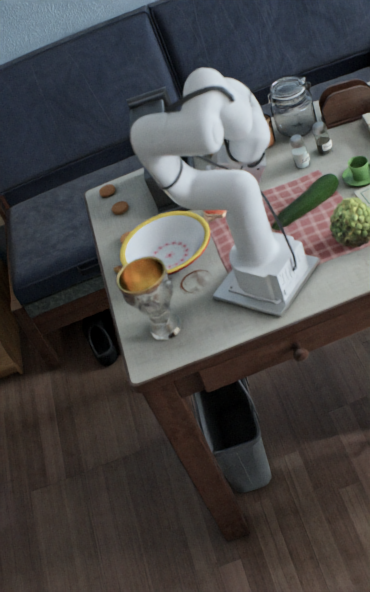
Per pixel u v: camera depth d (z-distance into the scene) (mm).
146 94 2008
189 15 2610
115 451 2494
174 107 1392
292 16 2679
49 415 2687
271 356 1686
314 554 2042
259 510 2191
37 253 2603
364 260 1693
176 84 2772
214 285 1781
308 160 1967
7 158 2780
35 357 2910
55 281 2571
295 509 2158
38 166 2831
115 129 2801
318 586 1972
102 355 2733
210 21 2635
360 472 2175
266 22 2672
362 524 2059
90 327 2810
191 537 2195
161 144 1399
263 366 1700
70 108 2721
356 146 1981
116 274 1911
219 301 1741
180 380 1691
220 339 1662
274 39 2719
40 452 2583
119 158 3005
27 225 2742
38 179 2981
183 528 2223
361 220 1669
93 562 2227
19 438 2653
